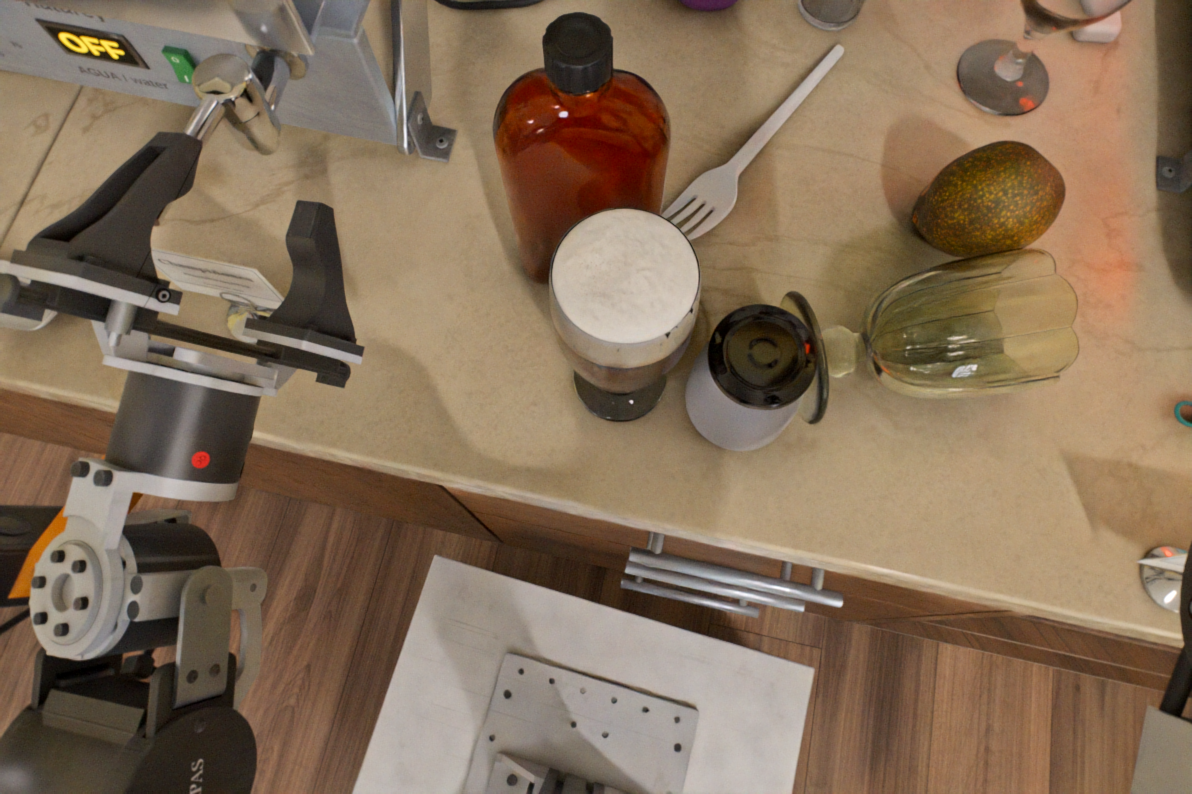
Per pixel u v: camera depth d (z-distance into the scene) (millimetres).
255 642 375
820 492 494
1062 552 483
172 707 319
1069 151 574
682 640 853
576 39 339
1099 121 582
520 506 773
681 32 607
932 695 1276
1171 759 175
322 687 1277
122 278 296
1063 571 480
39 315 289
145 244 312
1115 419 510
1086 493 495
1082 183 566
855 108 585
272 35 431
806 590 592
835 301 536
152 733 312
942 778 1238
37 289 287
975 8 615
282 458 822
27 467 1389
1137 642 736
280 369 394
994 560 481
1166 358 524
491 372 519
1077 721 1265
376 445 503
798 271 543
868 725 1262
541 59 598
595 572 1336
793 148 574
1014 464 500
